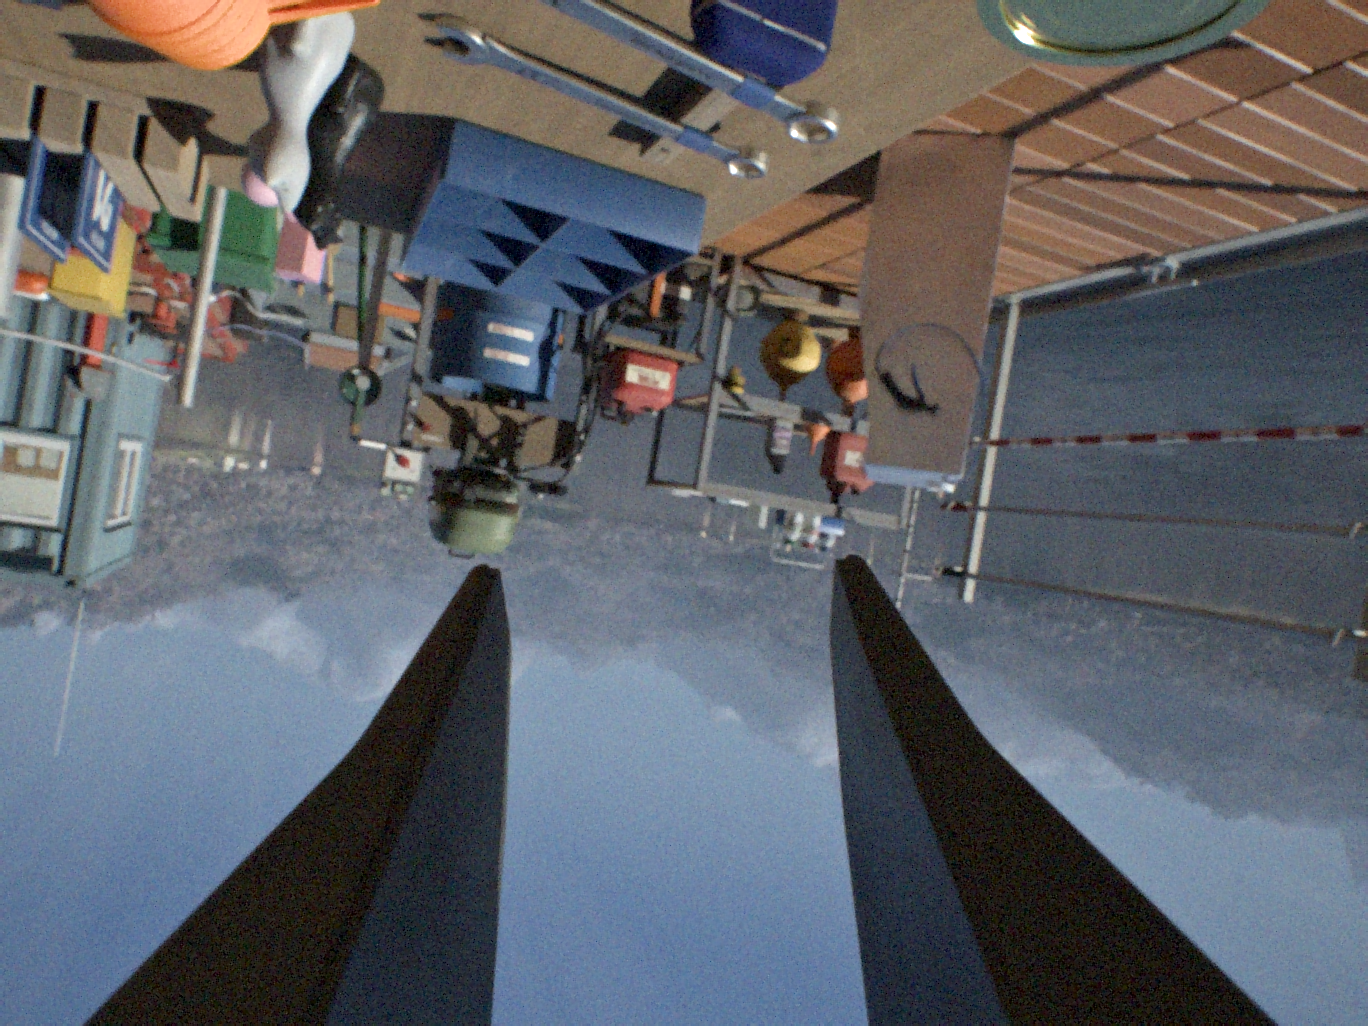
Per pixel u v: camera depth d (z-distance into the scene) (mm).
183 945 59
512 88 562
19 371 7382
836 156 584
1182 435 2594
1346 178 2118
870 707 81
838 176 2564
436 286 3033
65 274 4194
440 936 76
